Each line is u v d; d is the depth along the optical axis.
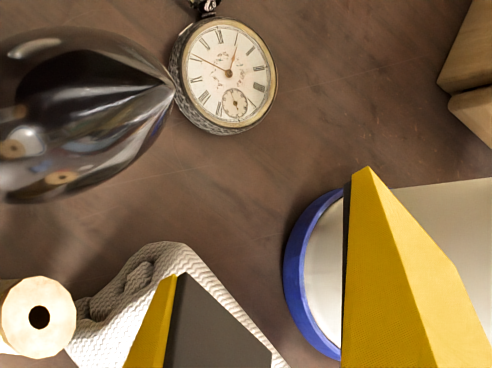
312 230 0.480
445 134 0.546
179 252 0.407
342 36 0.518
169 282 0.174
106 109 0.334
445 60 0.550
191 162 0.471
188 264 0.406
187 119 0.472
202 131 0.475
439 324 0.136
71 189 0.365
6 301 0.379
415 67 0.540
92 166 0.349
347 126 0.515
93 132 0.338
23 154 0.352
